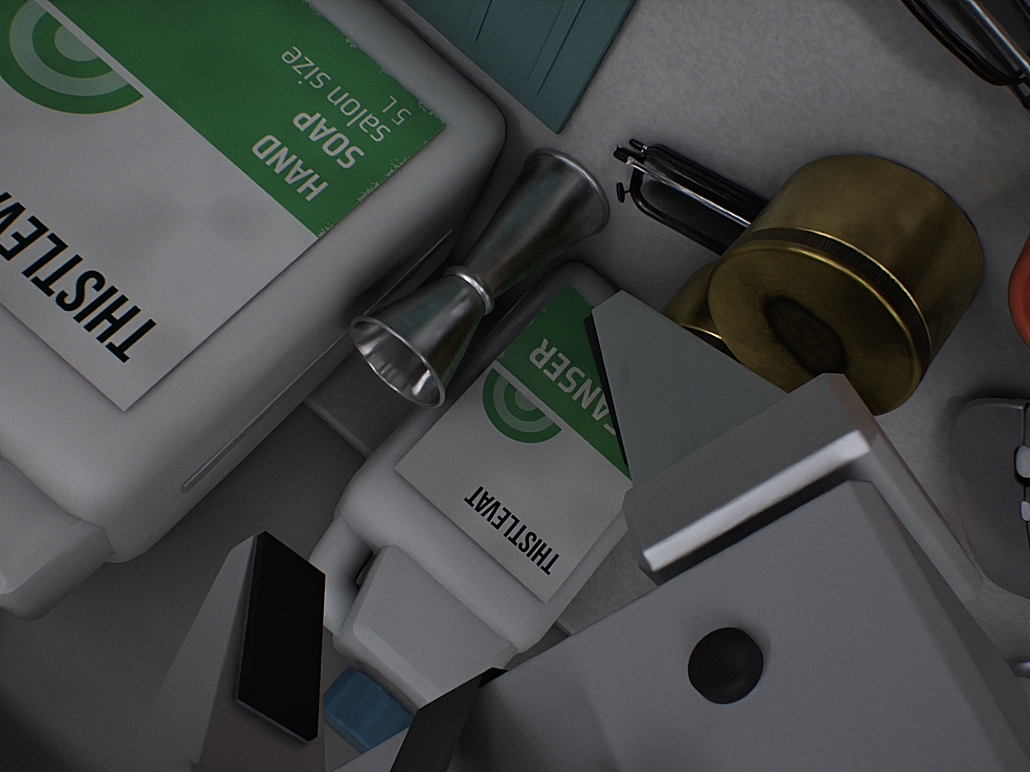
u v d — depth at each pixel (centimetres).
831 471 9.7
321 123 39.9
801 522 8.9
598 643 9.5
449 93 42.2
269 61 40.2
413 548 41.0
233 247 37.3
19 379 34.1
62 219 36.0
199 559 48.7
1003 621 47.6
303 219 38.4
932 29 26.0
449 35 42.1
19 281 34.9
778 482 9.9
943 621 7.7
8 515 35.6
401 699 40.4
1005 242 32.8
